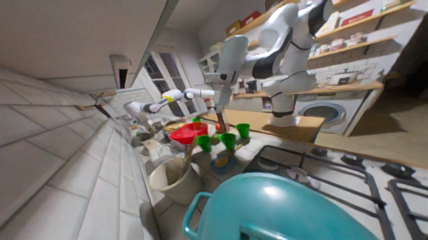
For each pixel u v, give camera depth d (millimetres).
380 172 264
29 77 289
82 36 192
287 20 347
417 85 2383
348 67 1317
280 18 345
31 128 171
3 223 85
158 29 220
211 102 1229
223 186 197
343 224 116
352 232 109
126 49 271
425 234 167
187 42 2325
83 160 213
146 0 150
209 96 1137
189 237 147
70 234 111
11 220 89
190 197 276
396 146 1075
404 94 2164
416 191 217
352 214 204
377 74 1202
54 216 112
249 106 2074
